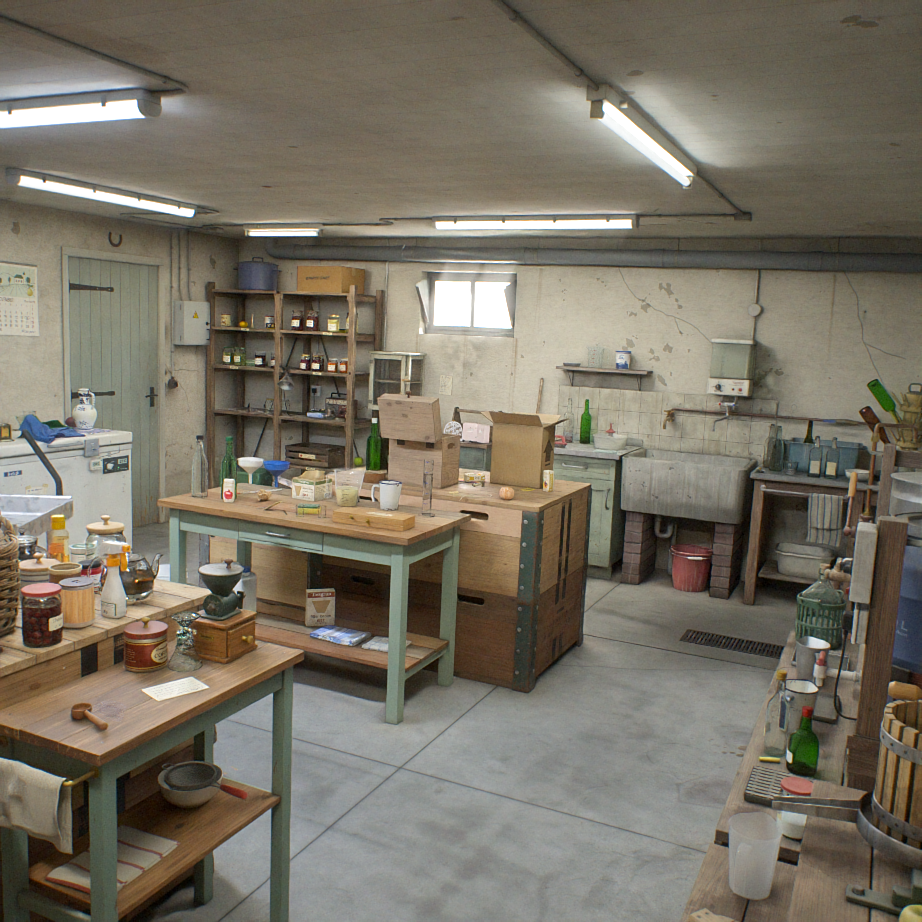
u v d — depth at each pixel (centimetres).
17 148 387.3
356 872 273.5
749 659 472.1
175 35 221.9
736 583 609.7
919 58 213.8
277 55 234.8
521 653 414.2
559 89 255.1
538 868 279.8
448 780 331.8
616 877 276.9
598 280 647.0
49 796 175.6
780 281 595.4
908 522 206.1
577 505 454.8
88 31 221.9
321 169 405.4
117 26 217.0
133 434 689.8
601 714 395.8
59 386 624.0
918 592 217.9
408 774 334.9
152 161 404.5
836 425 590.8
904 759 169.7
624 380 647.4
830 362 588.0
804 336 592.9
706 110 271.0
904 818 170.2
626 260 623.3
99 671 217.3
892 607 208.0
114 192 494.4
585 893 268.3
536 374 675.2
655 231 582.6
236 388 792.4
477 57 228.7
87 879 196.0
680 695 420.9
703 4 185.7
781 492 542.6
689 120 284.3
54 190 462.4
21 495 417.3
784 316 596.8
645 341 637.8
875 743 212.5
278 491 446.8
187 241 720.2
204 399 757.0
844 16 188.9
